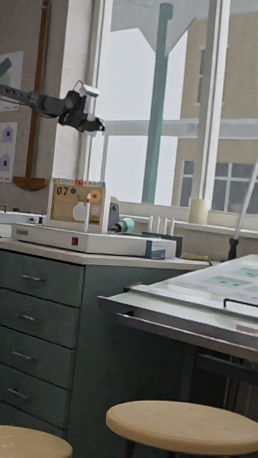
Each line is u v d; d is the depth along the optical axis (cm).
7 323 294.4
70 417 267.8
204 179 339.2
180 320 225.8
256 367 295.2
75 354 265.4
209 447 160.4
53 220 307.6
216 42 331.6
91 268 262.6
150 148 758.2
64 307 267.0
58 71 396.3
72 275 263.7
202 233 318.2
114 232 308.8
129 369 277.2
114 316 270.4
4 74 435.8
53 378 271.5
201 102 337.7
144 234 318.6
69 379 265.4
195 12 723.0
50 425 272.7
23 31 421.7
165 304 242.9
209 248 315.2
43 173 406.1
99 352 269.6
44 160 405.5
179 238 310.5
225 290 248.5
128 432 166.9
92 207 302.2
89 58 399.5
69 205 305.0
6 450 211.1
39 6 409.9
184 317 224.6
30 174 410.9
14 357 290.5
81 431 271.1
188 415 179.5
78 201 303.8
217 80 333.3
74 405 267.9
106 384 273.2
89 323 265.6
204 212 325.5
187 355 266.2
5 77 434.9
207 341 210.0
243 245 300.9
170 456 188.7
